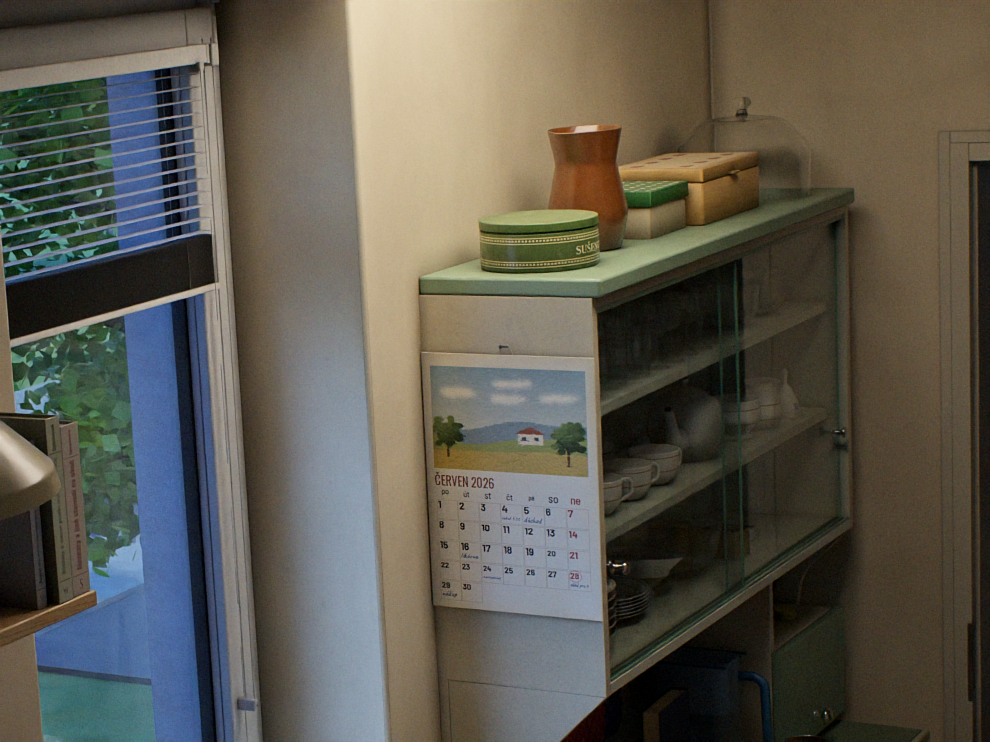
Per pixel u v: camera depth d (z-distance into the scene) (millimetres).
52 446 2919
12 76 3388
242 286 3981
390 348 3939
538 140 4348
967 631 4932
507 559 4006
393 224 3927
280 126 3883
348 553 3973
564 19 4411
